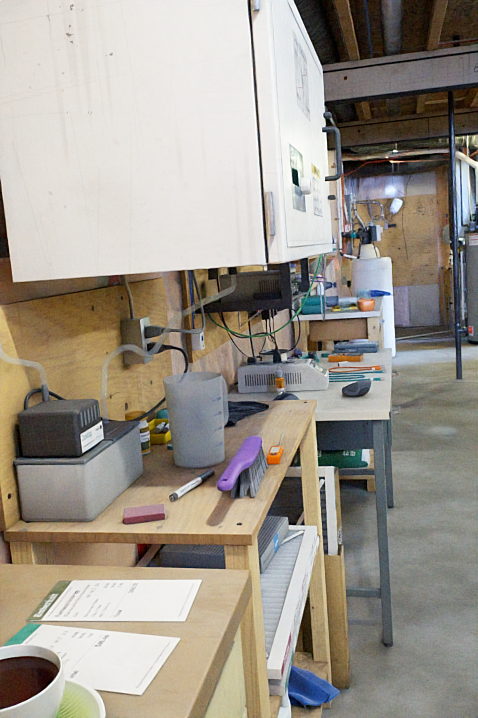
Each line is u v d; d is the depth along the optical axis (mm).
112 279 1628
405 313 10081
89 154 1054
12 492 1151
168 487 1277
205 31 991
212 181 1021
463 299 8129
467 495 3470
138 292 1748
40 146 1069
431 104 7834
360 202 9949
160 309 1904
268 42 975
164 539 1072
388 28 4120
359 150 7727
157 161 1034
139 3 1004
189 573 928
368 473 3380
